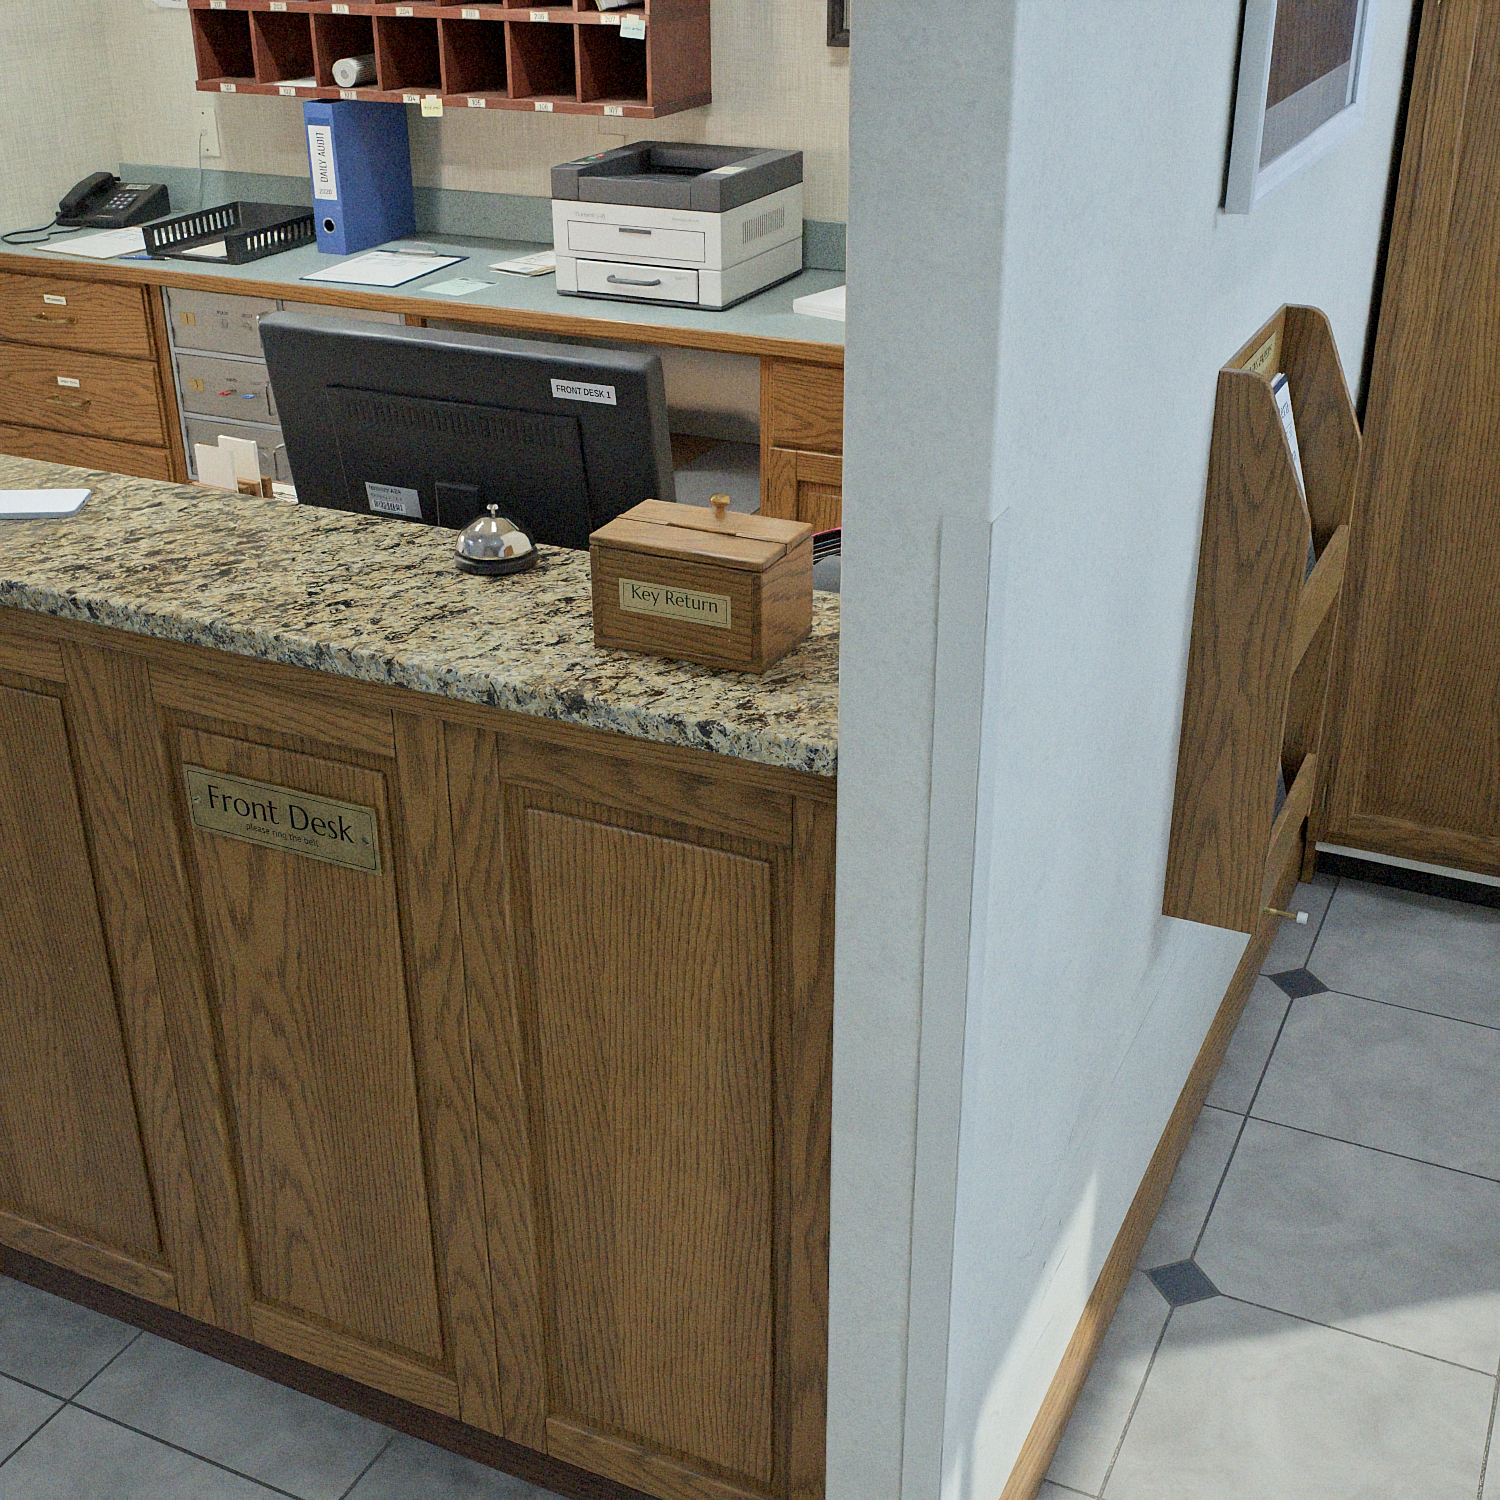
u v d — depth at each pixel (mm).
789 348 3437
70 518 2032
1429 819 3277
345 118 4047
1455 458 3009
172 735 1939
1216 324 1960
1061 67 1323
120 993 2150
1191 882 2276
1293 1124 2822
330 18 4036
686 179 3734
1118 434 1668
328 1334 2223
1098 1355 2399
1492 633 3095
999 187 1272
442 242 4258
